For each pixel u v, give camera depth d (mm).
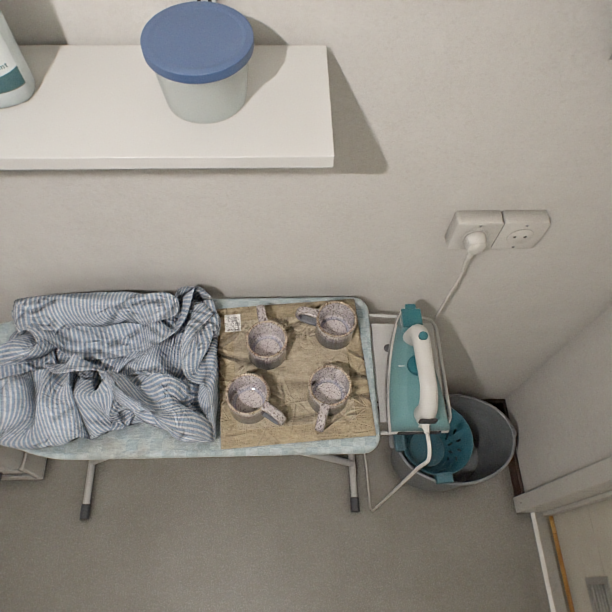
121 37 651
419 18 640
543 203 958
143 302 1062
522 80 723
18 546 1745
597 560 1562
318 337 1111
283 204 941
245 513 1806
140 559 1736
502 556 1766
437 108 762
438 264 1129
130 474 1855
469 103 755
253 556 1748
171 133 582
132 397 940
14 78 569
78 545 1750
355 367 1106
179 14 559
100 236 1009
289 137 583
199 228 995
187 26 551
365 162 854
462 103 755
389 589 1714
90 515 1792
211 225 988
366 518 1808
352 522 1802
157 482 1845
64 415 960
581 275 1185
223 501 1822
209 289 1195
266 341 1119
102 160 568
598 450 1376
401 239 1045
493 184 909
